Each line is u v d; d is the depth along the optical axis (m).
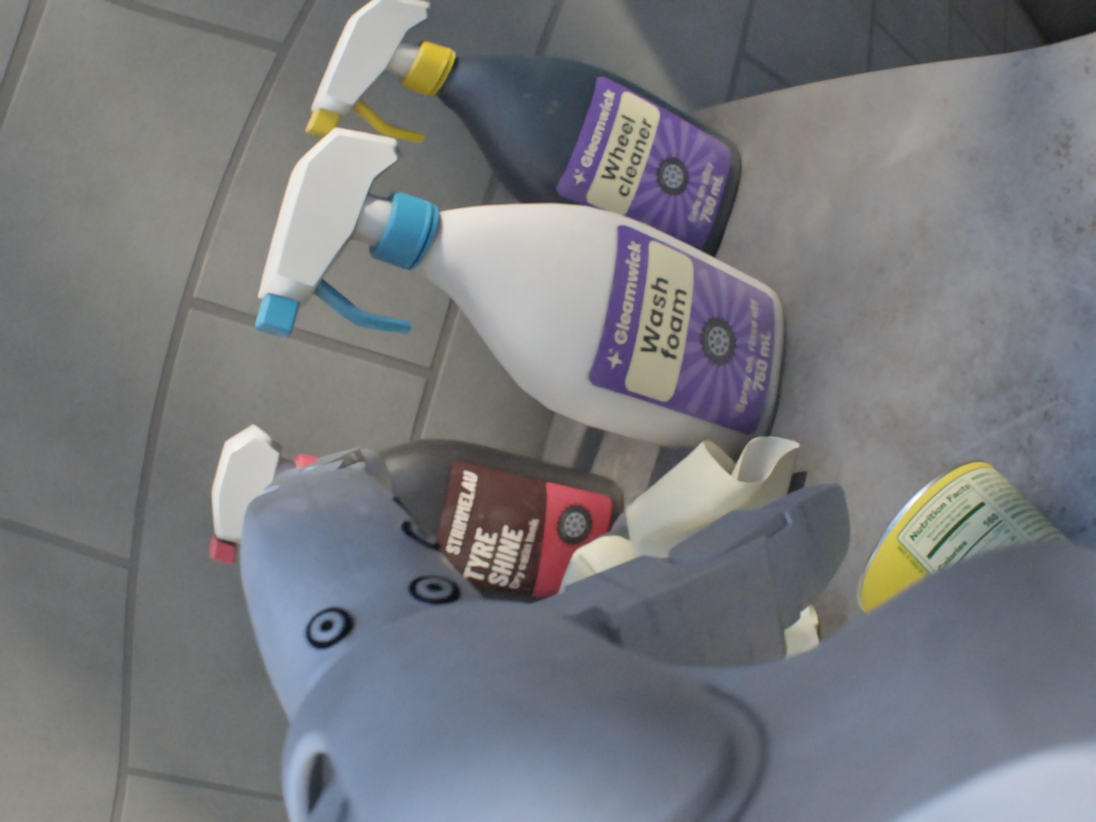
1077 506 0.231
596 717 0.059
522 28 0.565
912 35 0.835
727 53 0.671
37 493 0.414
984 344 0.293
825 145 0.411
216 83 0.451
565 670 0.070
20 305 0.395
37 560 0.415
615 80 0.424
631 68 0.620
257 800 0.517
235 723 0.507
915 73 0.354
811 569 0.155
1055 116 0.267
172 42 0.424
